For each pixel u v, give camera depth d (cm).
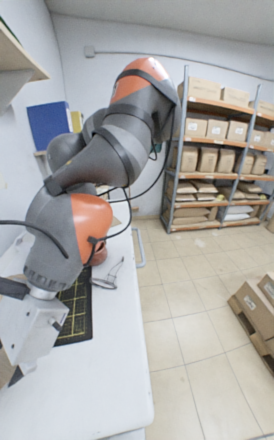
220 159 152.9
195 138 129.5
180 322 98.0
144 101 23.2
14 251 52.7
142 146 25.1
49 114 74.6
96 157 22.5
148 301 114.1
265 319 70.7
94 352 25.6
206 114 156.2
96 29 97.1
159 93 25.0
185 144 176.8
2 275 41.6
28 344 14.8
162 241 185.5
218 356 75.3
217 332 89.0
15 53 35.5
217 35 105.5
